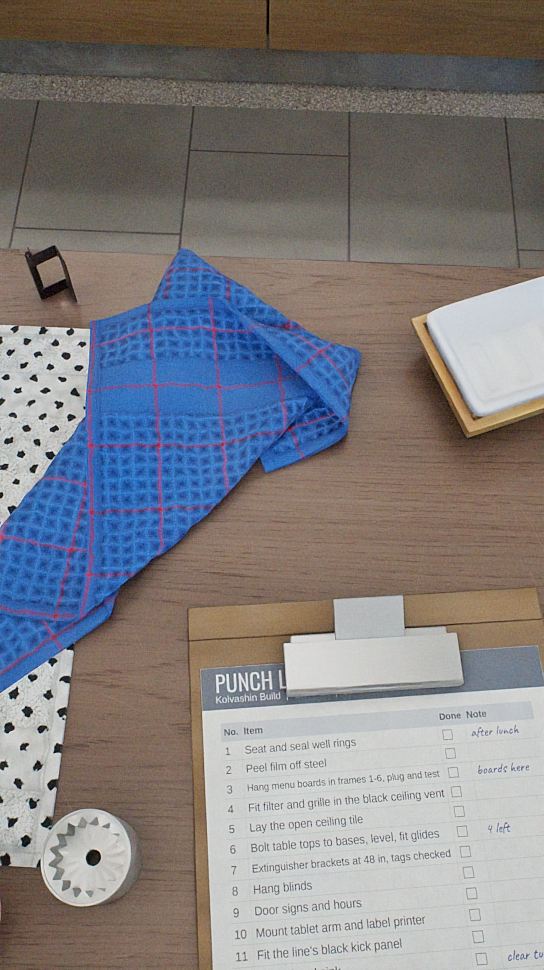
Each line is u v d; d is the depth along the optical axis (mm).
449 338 631
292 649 554
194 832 521
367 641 557
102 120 1718
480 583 588
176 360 631
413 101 1747
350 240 1605
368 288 684
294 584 586
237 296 656
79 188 1648
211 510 607
